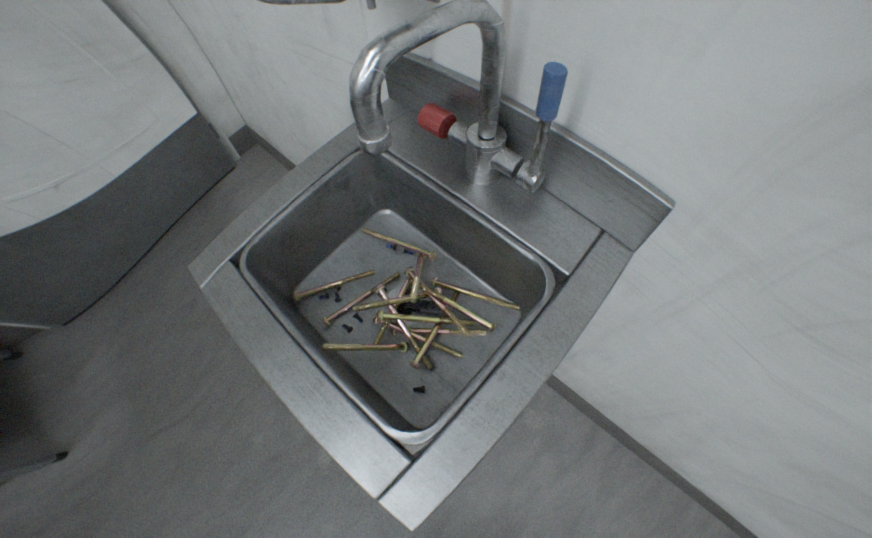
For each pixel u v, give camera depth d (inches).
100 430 42.63
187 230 58.42
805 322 10.84
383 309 21.10
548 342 14.19
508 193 17.31
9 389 45.72
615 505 38.83
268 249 17.61
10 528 38.37
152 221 53.90
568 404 45.22
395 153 18.60
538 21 10.82
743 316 13.33
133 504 38.47
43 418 43.62
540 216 16.73
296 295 20.99
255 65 33.68
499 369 13.79
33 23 32.46
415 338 19.72
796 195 8.37
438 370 19.60
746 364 15.03
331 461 42.42
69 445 41.86
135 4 36.59
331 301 21.40
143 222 52.27
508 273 18.60
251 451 42.48
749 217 10.15
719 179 10.24
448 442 12.65
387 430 12.87
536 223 16.56
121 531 37.28
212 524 37.59
